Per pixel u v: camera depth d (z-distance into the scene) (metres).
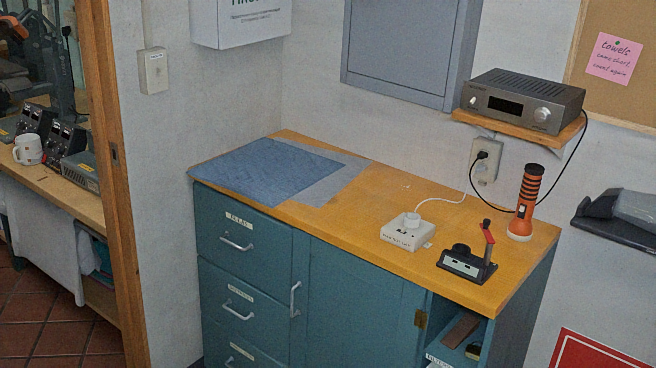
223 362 2.034
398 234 1.429
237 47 1.798
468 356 1.435
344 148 1.950
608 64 1.346
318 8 1.819
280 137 2.005
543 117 1.276
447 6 1.452
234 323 1.904
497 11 1.478
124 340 1.969
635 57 1.306
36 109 2.190
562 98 1.309
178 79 1.654
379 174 1.794
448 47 1.489
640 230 1.378
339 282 1.533
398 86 1.621
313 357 1.713
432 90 1.560
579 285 1.595
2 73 2.459
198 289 2.022
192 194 1.849
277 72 1.987
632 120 1.357
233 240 1.750
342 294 1.542
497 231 1.532
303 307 1.653
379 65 1.636
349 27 1.654
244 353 1.928
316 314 1.636
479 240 1.488
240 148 1.905
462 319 1.524
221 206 1.729
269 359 1.850
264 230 1.642
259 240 1.672
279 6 1.703
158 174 1.709
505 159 1.605
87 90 1.564
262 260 1.695
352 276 1.495
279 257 1.642
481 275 1.309
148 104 1.599
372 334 1.523
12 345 2.286
